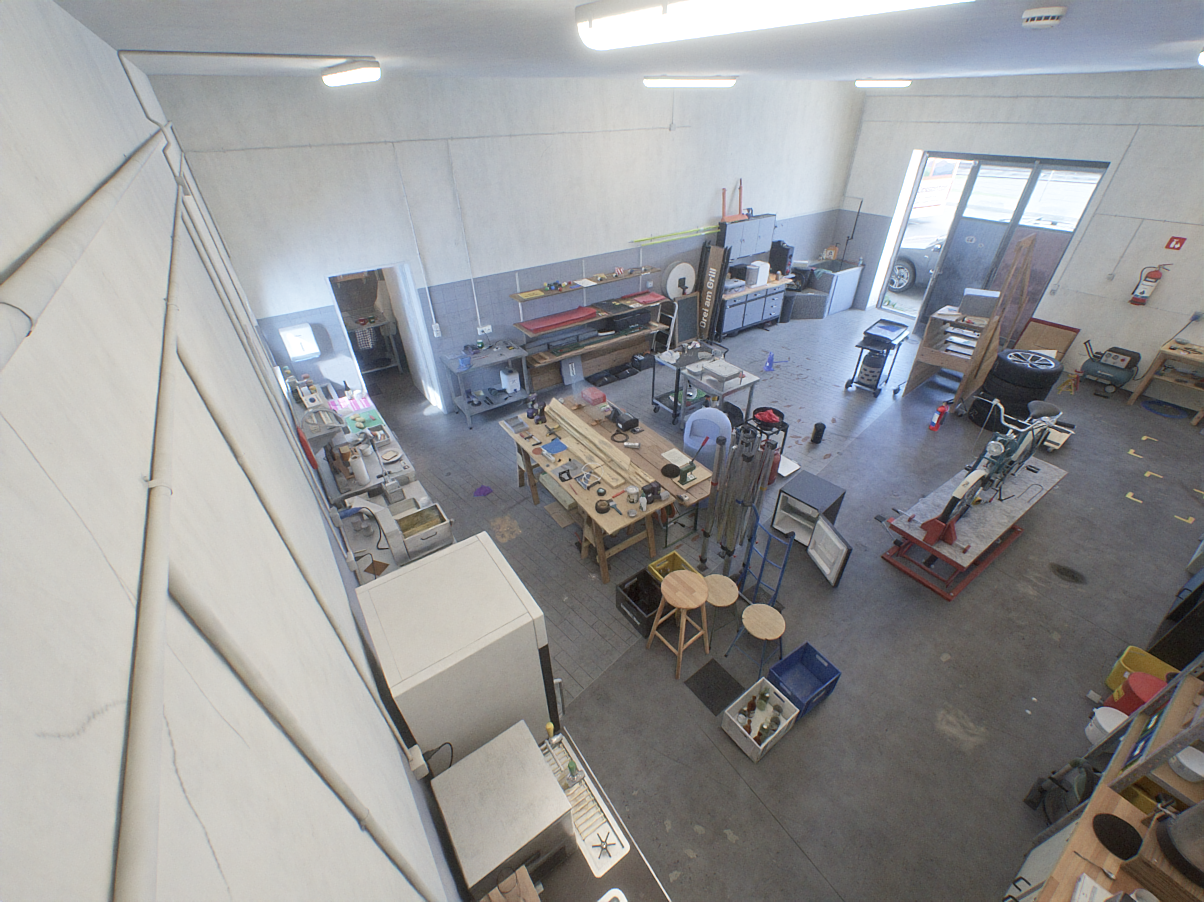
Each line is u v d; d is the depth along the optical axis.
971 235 8.380
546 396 7.245
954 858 2.809
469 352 6.469
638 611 3.871
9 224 0.451
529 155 5.875
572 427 4.971
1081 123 6.648
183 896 0.303
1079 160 7.023
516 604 2.045
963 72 5.753
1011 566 4.537
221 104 4.226
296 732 0.620
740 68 4.284
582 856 2.099
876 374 7.013
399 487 4.044
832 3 0.778
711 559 4.650
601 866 2.094
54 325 0.456
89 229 0.568
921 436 6.279
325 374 5.719
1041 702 3.522
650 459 4.655
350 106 4.720
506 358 6.305
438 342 6.313
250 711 0.534
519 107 5.567
